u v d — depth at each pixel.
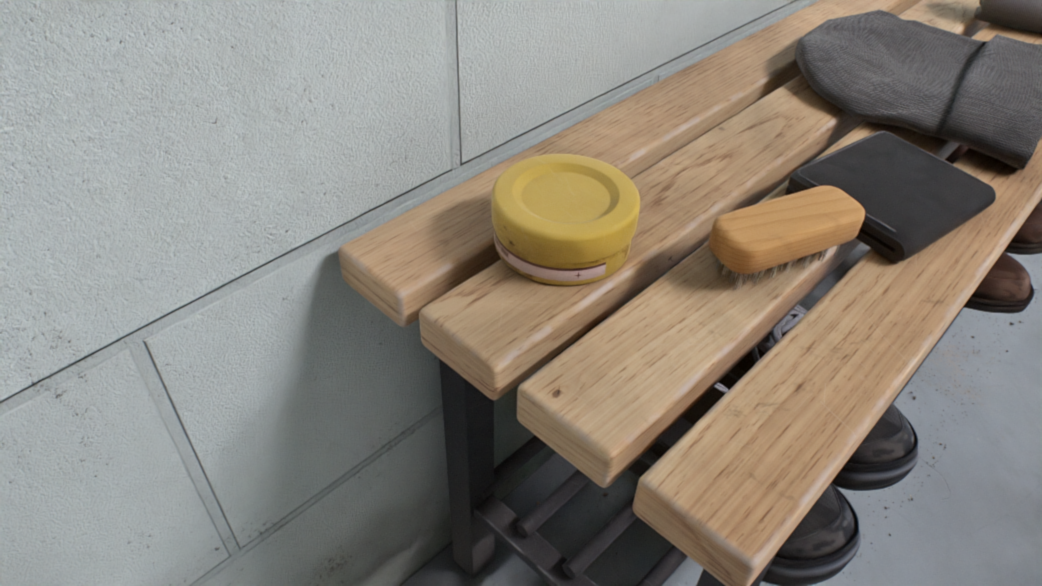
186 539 0.481
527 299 0.407
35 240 0.315
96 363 0.368
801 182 0.471
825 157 0.491
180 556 0.485
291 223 0.417
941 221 0.444
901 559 0.777
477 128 0.492
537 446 0.704
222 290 0.405
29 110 0.288
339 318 0.486
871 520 0.813
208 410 0.440
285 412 0.492
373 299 0.434
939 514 0.819
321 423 0.526
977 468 0.866
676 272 0.427
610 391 0.360
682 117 0.563
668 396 0.358
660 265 0.455
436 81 0.444
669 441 0.404
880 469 0.641
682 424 0.388
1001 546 0.789
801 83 0.614
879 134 0.518
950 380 0.971
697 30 0.635
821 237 0.410
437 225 0.455
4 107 0.281
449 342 0.390
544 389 0.360
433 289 0.426
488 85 0.479
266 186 0.392
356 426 0.558
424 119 0.453
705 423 0.346
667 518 0.321
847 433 0.343
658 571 0.609
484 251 0.445
